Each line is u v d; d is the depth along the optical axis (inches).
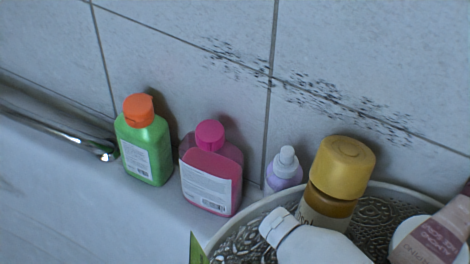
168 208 31.52
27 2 28.93
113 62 29.32
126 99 28.41
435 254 22.40
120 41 27.79
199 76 26.98
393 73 21.60
